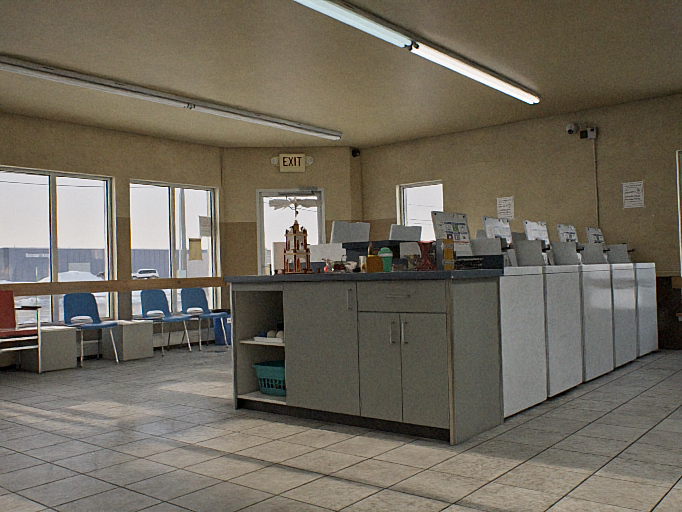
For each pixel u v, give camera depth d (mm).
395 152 9148
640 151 7118
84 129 7555
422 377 3546
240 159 9177
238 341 4518
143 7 4294
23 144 7002
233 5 4308
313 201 4276
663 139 6971
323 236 9272
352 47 5191
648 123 7065
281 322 4688
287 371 4180
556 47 5314
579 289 5068
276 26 4701
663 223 6974
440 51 5228
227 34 4829
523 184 7967
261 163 9205
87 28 4624
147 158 8202
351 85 6261
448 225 4417
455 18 4641
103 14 4386
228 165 9159
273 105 6928
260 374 4498
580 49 5378
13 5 4190
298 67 5662
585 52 5457
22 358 6727
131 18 4471
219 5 4301
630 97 6981
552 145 7738
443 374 3465
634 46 5332
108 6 4259
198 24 4618
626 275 5992
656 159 7016
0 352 6610
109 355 7378
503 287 3943
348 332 3867
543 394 4353
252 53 5266
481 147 8319
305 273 4238
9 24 4501
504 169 8122
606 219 7348
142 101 6613
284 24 4667
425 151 8841
